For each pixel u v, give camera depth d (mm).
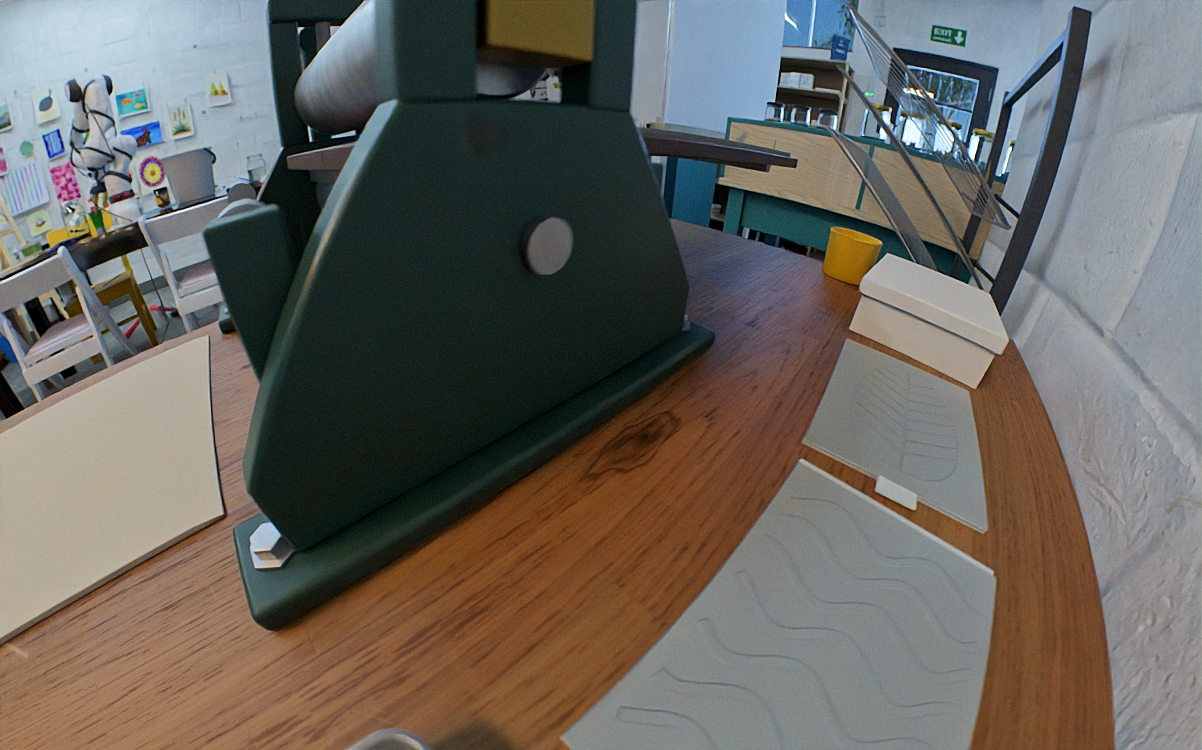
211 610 96
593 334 189
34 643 51
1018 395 242
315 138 313
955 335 249
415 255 107
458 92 92
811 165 938
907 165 706
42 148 1125
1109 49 150
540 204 132
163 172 2018
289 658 92
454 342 131
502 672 102
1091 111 207
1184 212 84
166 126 1885
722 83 1234
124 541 102
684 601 125
